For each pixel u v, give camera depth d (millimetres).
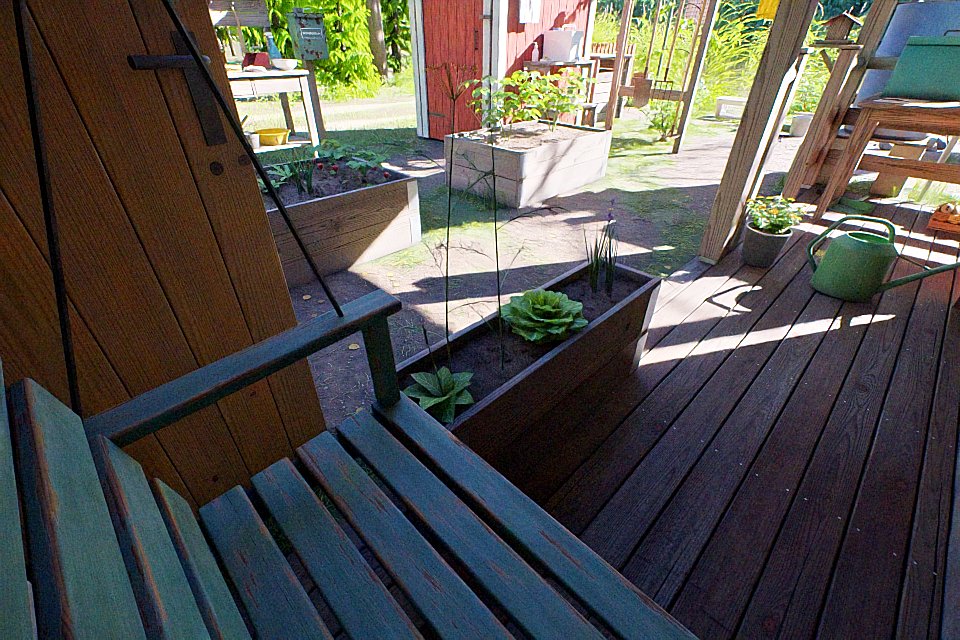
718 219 2323
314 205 2085
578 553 591
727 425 1436
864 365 1707
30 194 638
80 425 438
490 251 2579
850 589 1013
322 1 8123
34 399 388
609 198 3441
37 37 600
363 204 2274
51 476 323
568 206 3278
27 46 347
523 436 1147
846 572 1045
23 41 344
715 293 2177
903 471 1291
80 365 753
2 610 204
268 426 1164
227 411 1039
